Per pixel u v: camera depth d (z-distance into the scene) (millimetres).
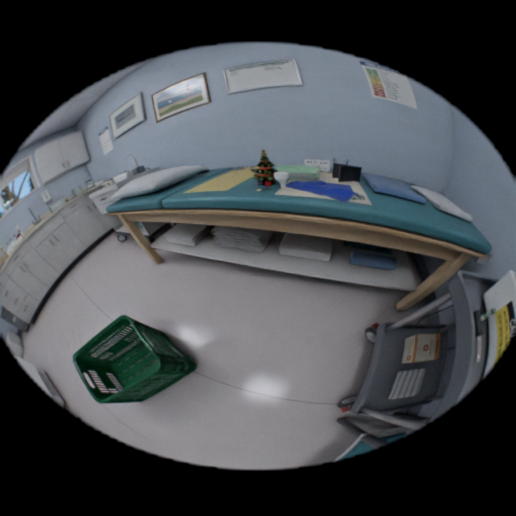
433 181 554
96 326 753
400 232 354
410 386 230
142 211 658
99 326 757
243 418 351
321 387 467
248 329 771
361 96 299
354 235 478
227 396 467
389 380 304
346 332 684
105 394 237
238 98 520
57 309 826
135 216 794
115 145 956
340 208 379
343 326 715
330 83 277
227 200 476
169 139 886
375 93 229
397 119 341
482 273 269
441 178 499
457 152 247
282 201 424
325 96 391
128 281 1104
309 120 586
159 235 1597
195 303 921
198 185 649
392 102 238
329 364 563
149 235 1282
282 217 466
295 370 566
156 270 1176
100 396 196
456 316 156
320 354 615
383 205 368
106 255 1451
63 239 1133
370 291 851
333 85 287
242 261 872
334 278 724
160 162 1112
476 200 276
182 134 836
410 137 406
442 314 487
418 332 432
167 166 1140
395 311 709
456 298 179
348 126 538
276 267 816
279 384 513
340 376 496
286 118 612
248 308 872
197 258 1239
